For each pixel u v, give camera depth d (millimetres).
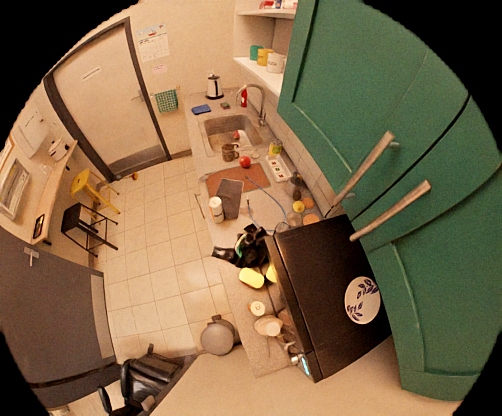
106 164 1801
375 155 168
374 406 219
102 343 1138
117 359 1240
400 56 74
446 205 117
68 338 752
